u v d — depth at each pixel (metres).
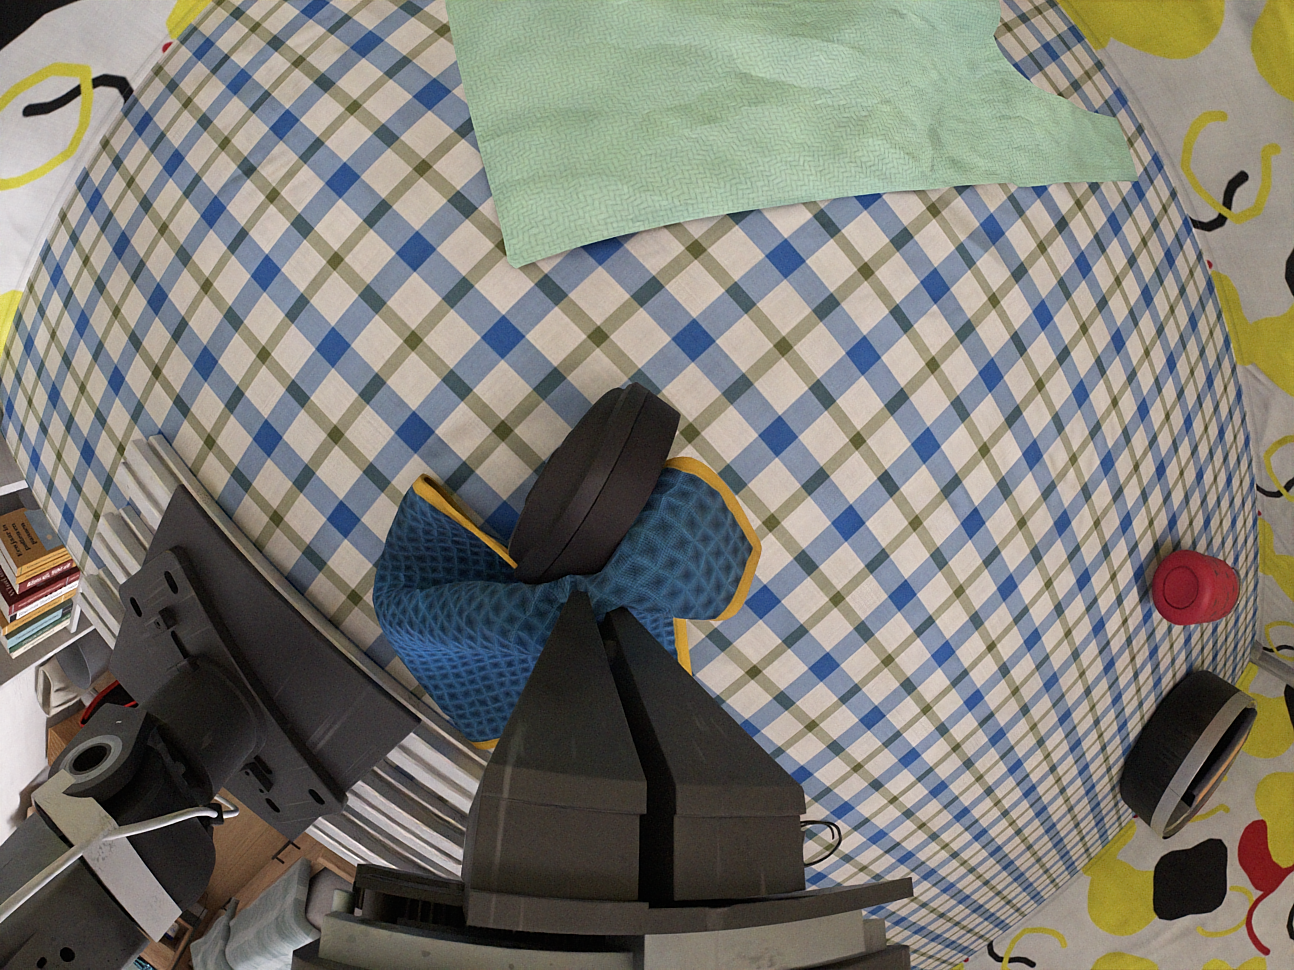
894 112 0.193
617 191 0.201
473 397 0.238
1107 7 0.139
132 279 0.195
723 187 0.205
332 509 0.246
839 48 0.180
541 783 0.067
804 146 0.199
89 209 0.172
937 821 0.352
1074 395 0.260
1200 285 0.243
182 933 1.215
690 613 0.160
